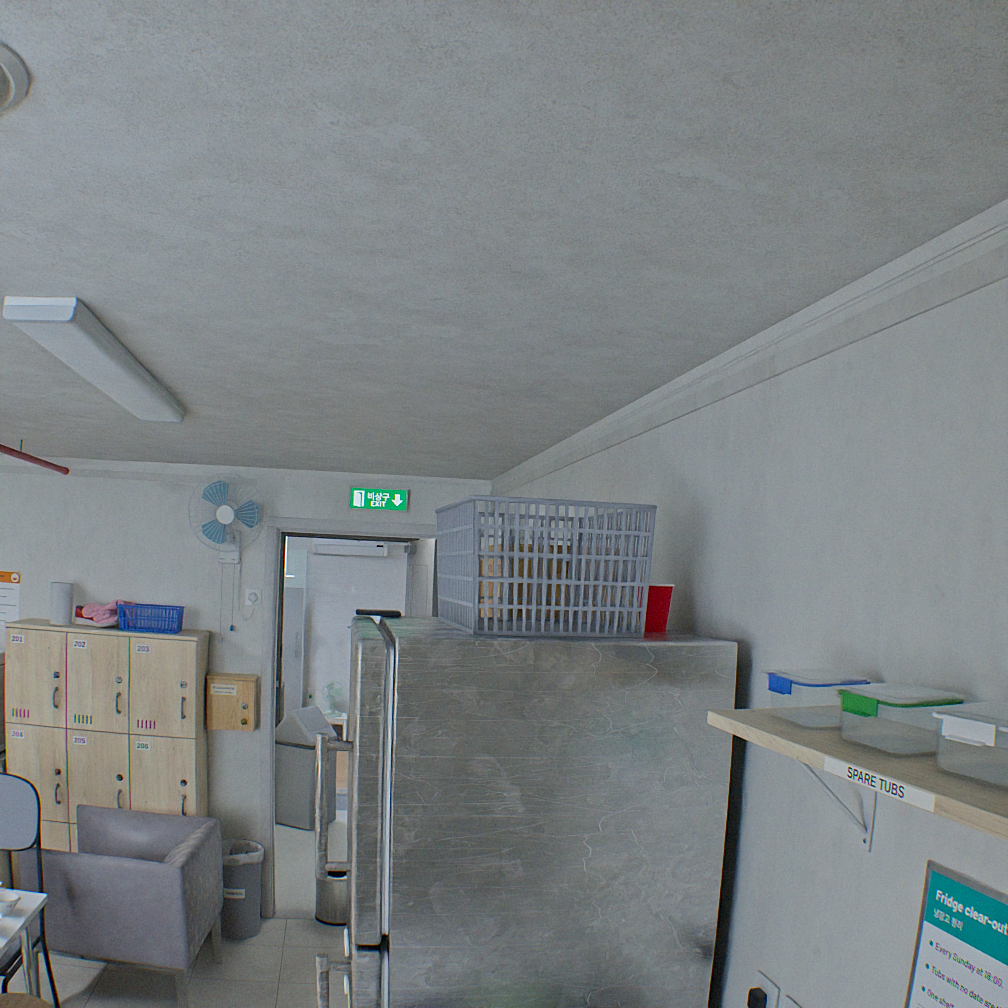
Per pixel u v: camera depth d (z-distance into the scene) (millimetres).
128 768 3690
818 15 613
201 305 1518
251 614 4194
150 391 2140
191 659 3787
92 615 3819
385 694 1372
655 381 2039
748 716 1156
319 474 4325
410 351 1847
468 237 1180
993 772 757
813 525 1363
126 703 3713
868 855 1114
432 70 748
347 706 9045
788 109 773
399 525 4375
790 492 1446
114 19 634
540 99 796
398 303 1502
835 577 1286
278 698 6191
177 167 945
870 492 1202
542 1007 1369
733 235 1115
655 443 2129
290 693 8555
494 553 1495
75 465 4100
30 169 917
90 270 1304
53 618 3791
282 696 7537
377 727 1357
